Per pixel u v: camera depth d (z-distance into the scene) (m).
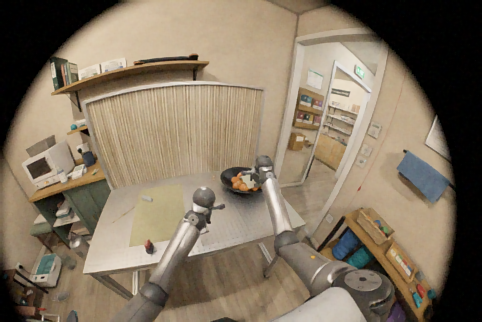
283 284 1.289
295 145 1.905
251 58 1.067
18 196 0.799
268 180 0.568
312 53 1.077
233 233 0.741
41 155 0.655
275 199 0.540
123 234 0.684
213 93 0.792
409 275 0.461
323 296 0.120
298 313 0.110
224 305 1.141
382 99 0.546
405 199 0.594
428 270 0.407
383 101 0.546
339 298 0.110
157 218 0.782
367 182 0.886
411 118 0.405
